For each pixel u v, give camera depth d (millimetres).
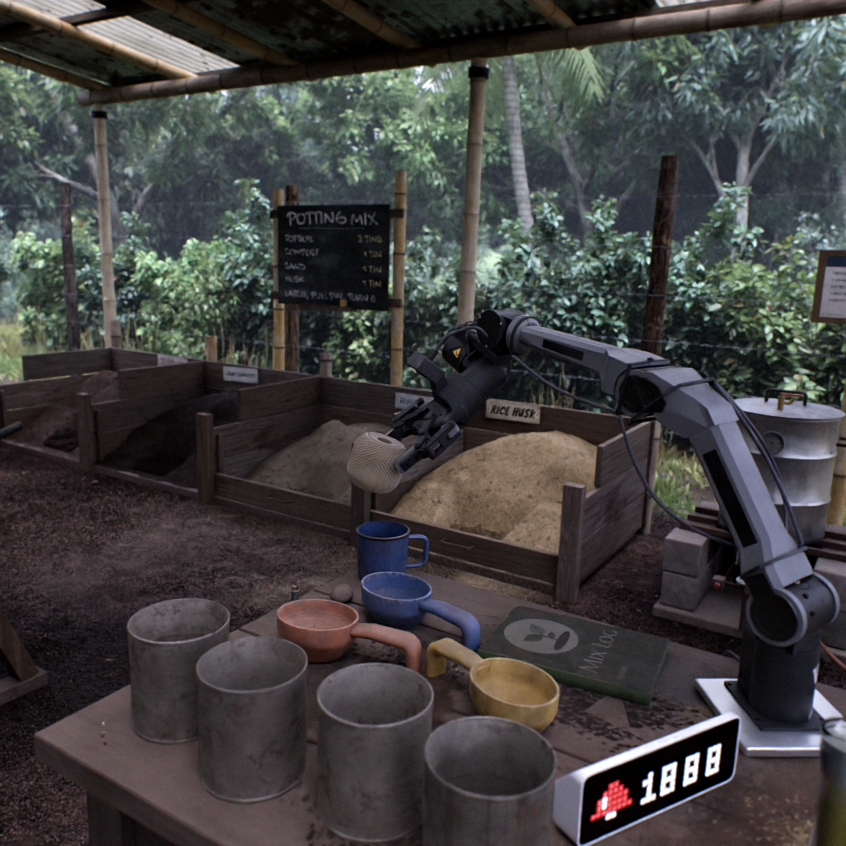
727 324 4933
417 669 933
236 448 4208
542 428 3994
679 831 696
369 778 657
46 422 5220
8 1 4188
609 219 5809
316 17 4260
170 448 4732
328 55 4793
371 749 652
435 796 592
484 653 970
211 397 4845
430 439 1110
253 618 2820
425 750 617
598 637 1016
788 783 765
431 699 688
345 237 4596
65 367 5491
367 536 1174
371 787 659
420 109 16744
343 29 4420
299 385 4575
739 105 19724
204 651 792
